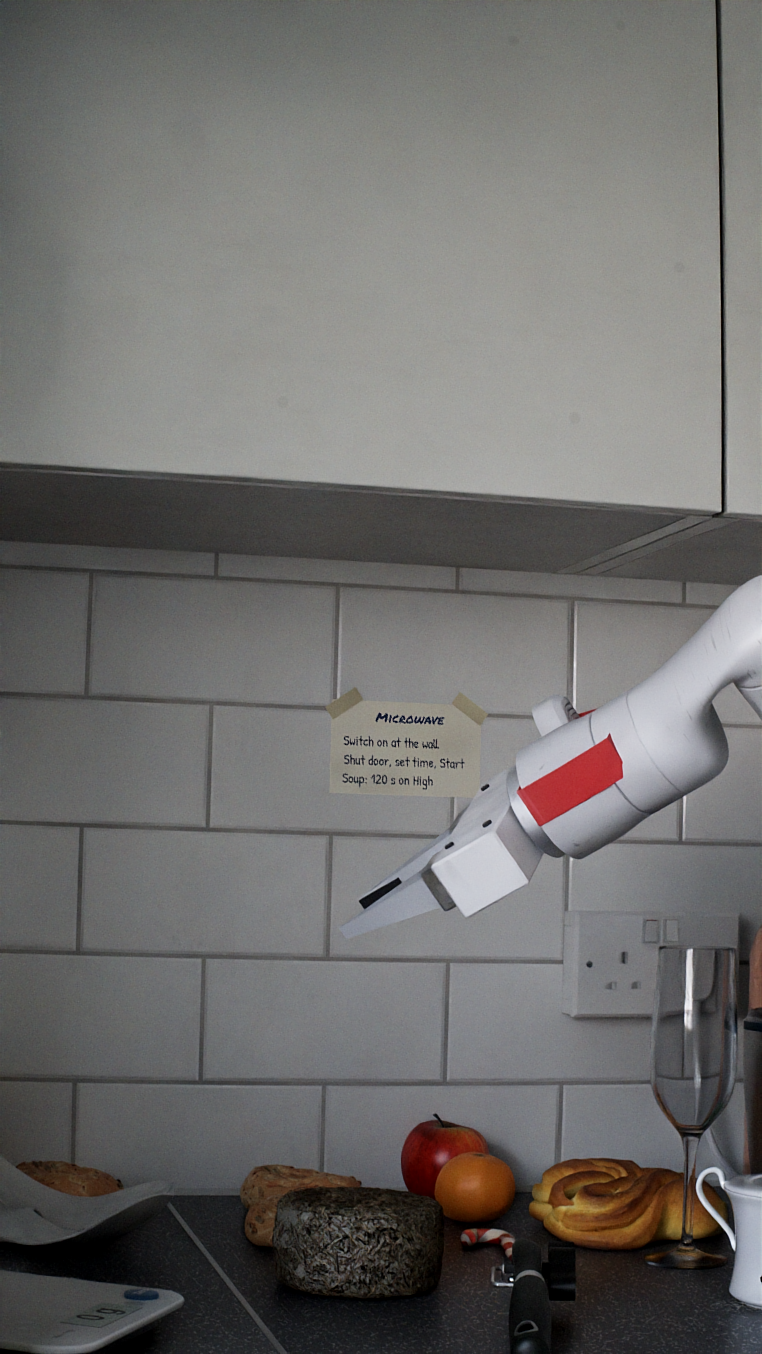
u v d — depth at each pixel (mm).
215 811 1614
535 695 1680
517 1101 1648
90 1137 1569
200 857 1608
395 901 1221
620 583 1705
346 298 1334
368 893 1290
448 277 1351
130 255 1304
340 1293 1205
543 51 1381
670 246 1389
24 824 1579
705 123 1404
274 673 1633
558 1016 1662
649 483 1370
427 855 1271
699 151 1401
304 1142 1606
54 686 1594
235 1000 1604
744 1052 1461
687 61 1405
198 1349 1071
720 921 1664
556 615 1690
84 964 1580
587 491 1360
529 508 1387
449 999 1643
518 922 1661
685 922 1657
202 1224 1454
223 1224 1457
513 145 1370
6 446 1276
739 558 1578
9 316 1283
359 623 1652
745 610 1119
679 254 1390
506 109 1371
